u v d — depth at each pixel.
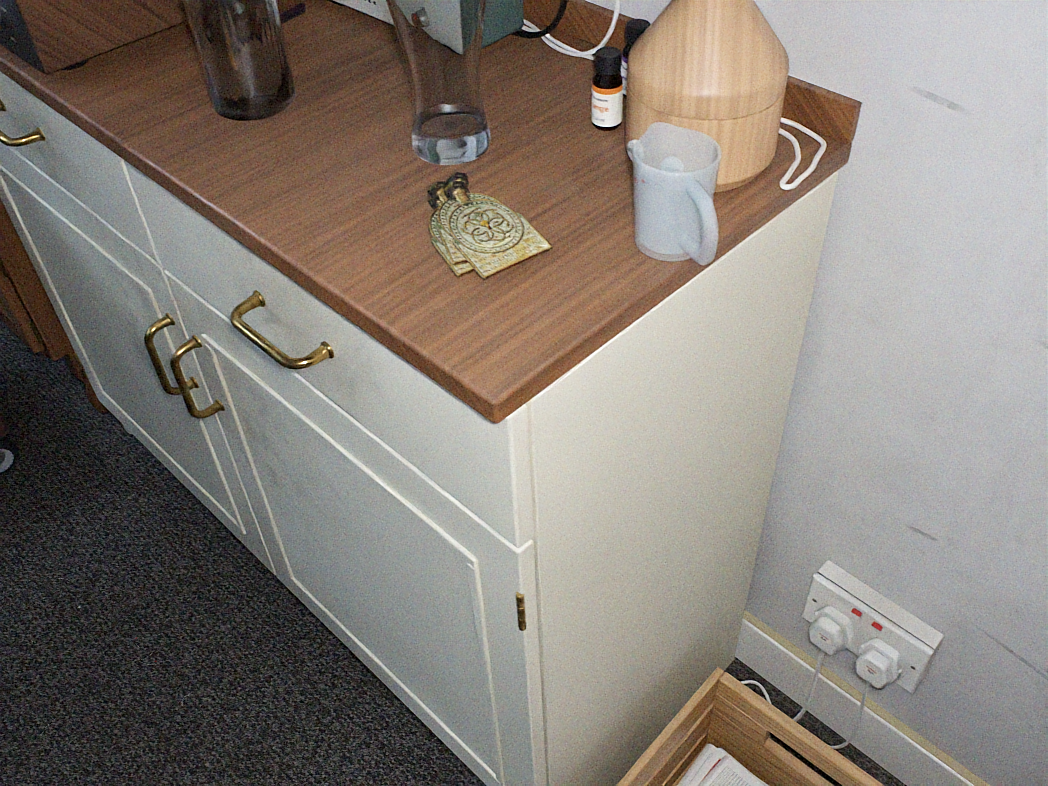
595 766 1.133
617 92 0.811
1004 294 0.787
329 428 0.892
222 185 0.796
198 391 1.153
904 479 0.974
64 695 1.361
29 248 1.405
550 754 1.000
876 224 0.839
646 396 0.759
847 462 1.019
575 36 0.960
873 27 0.747
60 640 1.424
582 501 0.767
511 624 0.824
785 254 0.820
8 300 1.498
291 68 0.937
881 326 0.893
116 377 1.444
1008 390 0.832
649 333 0.713
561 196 0.767
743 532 1.109
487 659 0.907
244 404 1.045
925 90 0.744
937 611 1.041
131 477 1.641
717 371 0.835
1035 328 0.783
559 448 0.698
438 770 1.267
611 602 0.918
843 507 1.061
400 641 1.097
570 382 0.664
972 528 0.944
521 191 0.774
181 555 1.523
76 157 1.009
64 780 1.275
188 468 1.419
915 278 0.840
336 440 0.896
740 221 0.736
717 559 1.088
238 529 1.376
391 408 0.764
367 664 1.267
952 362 0.858
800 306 0.901
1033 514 0.882
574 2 0.938
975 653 1.033
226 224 0.773
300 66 0.939
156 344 1.177
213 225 0.831
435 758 1.278
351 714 1.326
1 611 1.463
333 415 0.866
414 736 1.300
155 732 1.318
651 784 1.123
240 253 0.821
